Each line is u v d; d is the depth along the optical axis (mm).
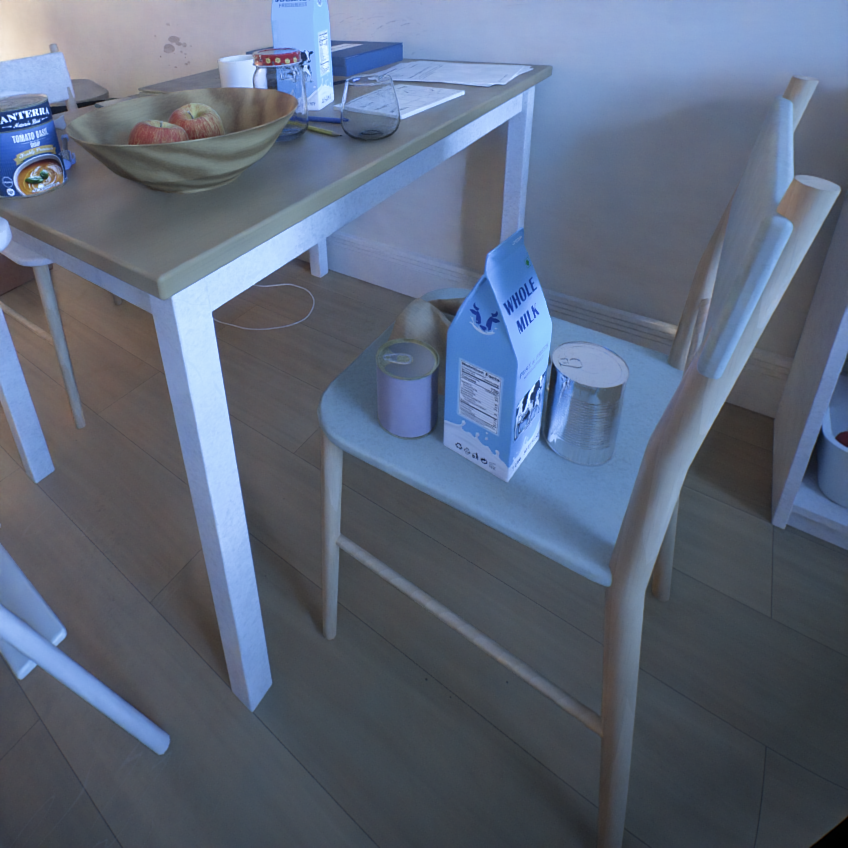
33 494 1150
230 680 796
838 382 1058
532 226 1426
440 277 1644
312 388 1388
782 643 822
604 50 1186
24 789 729
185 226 568
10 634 616
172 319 539
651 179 1213
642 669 803
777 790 676
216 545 662
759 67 1033
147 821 694
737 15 1028
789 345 1154
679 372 724
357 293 1779
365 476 1136
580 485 581
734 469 1093
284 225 593
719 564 930
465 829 668
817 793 667
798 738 721
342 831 674
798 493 975
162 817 696
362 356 799
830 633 829
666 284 1266
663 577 863
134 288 597
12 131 651
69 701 814
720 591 891
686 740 729
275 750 747
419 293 1715
